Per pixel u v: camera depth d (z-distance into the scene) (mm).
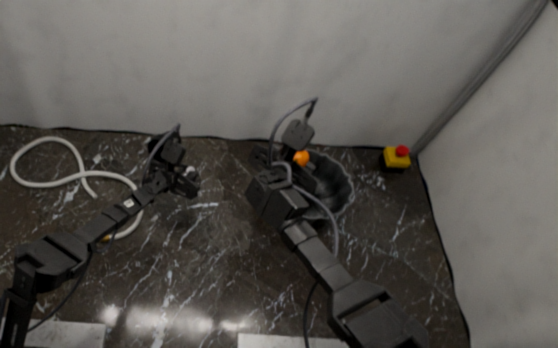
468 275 977
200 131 1224
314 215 1108
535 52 807
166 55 978
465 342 952
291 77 1025
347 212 1122
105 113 1180
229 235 1077
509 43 859
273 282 1015
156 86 1071
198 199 1130
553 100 767
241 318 968
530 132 820
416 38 894
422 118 1125
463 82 1000
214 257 1044
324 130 1185
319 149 1231
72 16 900
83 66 1026
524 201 827
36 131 1237
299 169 702
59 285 624
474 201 972
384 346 480
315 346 921
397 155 1151
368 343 485
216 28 904
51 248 657
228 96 1091
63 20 911
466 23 857
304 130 638
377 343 483
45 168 1169
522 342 804
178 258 1040
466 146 1019
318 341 927
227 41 938
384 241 1080
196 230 1082
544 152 783
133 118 1195
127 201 796
